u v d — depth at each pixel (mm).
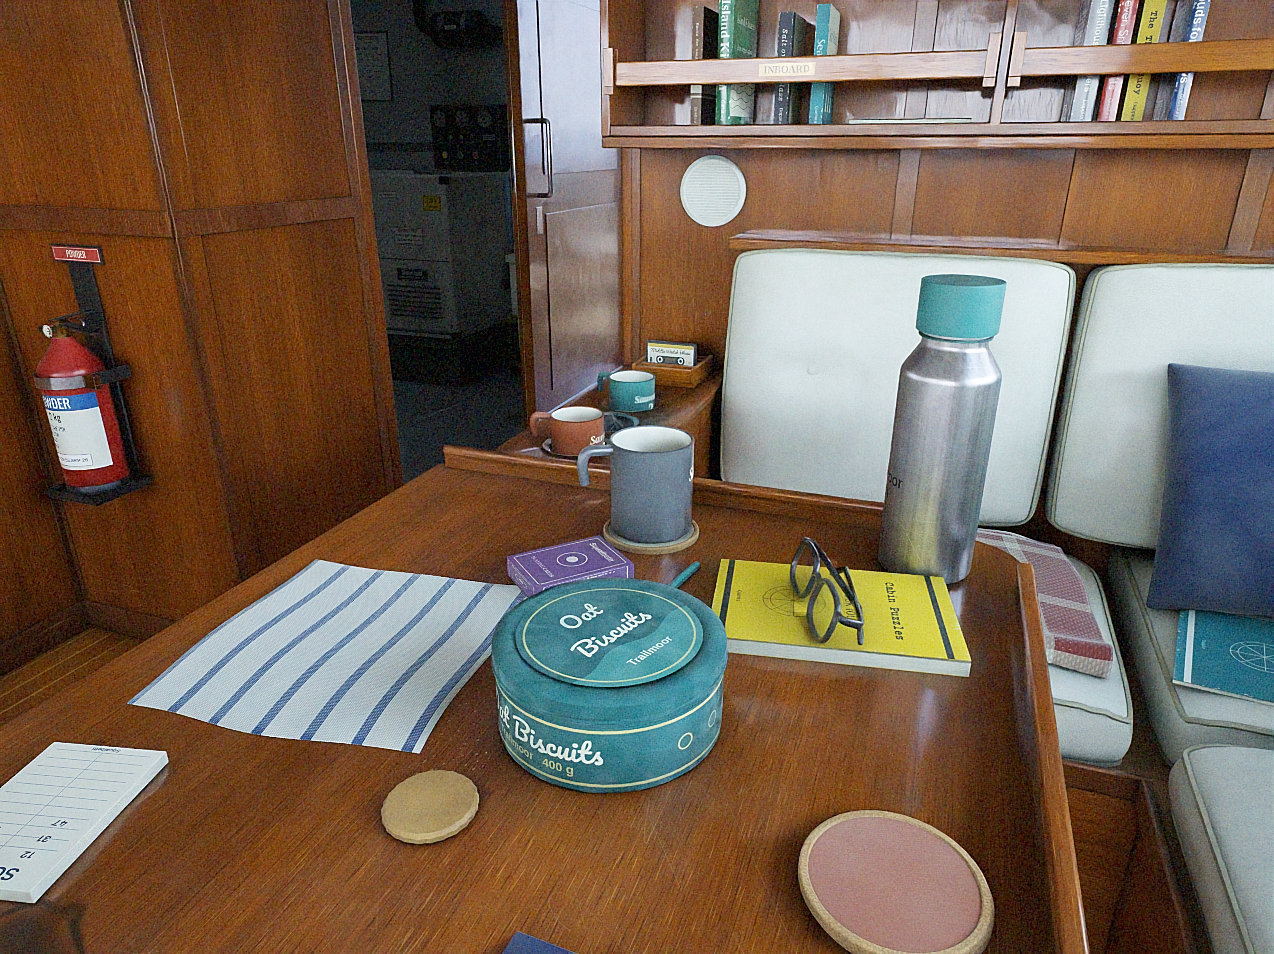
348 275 1992
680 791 504
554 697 481
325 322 1939
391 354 4072
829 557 786
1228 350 1248
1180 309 1263
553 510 885
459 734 552
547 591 591
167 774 518
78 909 428
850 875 433
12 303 1749
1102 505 1367
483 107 3993
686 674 500
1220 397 1188
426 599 712
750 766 524
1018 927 418
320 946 408
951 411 676
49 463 1880
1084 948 378
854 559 783
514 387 4000
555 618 558
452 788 495
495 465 977
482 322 4040
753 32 1414
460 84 4131
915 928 404
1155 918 958
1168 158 1309
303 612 693
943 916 411
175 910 427
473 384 4048
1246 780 906
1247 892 784
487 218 3962
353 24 4216
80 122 1525
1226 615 1199
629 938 411
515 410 3659
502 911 426
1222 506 1174
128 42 1426
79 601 1999
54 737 550
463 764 525
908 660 615
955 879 431
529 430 1334
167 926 418
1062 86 1324
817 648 625
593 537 781
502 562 776
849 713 572
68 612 1972
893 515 736
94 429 1657
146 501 1819
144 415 1730
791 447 1508
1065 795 467
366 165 1993
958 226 1442
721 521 860
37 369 1613
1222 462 1177
